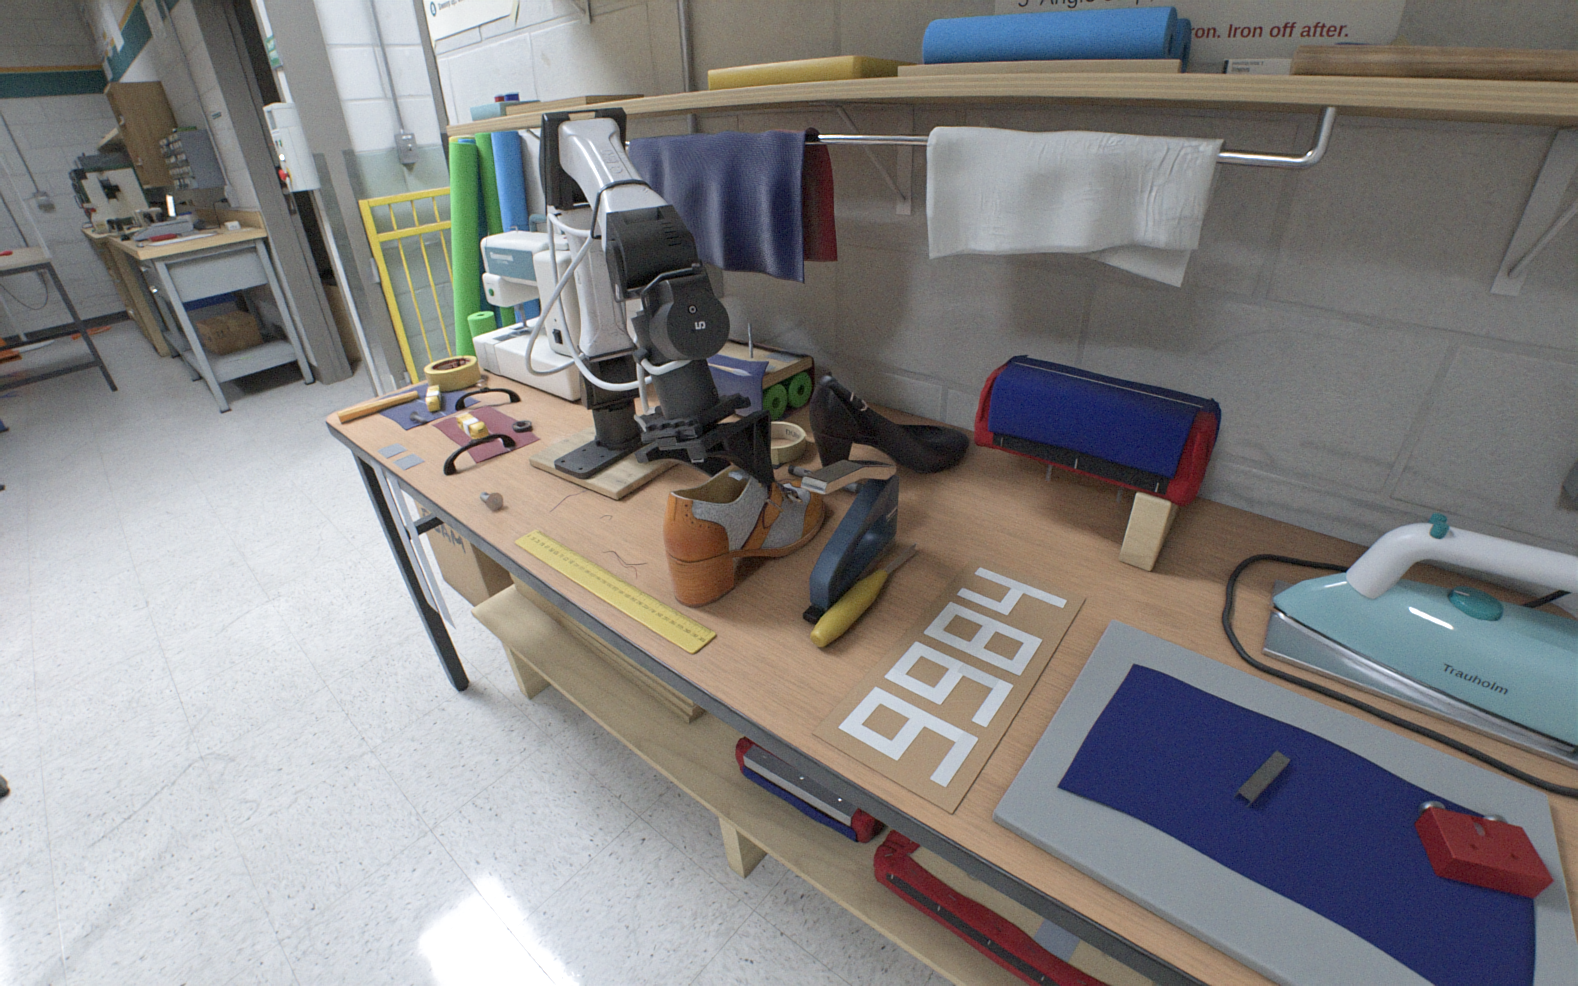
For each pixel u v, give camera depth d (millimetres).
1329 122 420
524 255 1118
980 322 926
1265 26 575
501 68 1346
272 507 2307
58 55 4614
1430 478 645
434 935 1017
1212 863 394
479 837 1184
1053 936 746
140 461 2716
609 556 744
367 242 2525
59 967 926
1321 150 430
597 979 966
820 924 1046
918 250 939
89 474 2616
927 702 547
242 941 986
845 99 652
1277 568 681
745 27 943
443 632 1429
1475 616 478
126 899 1034
